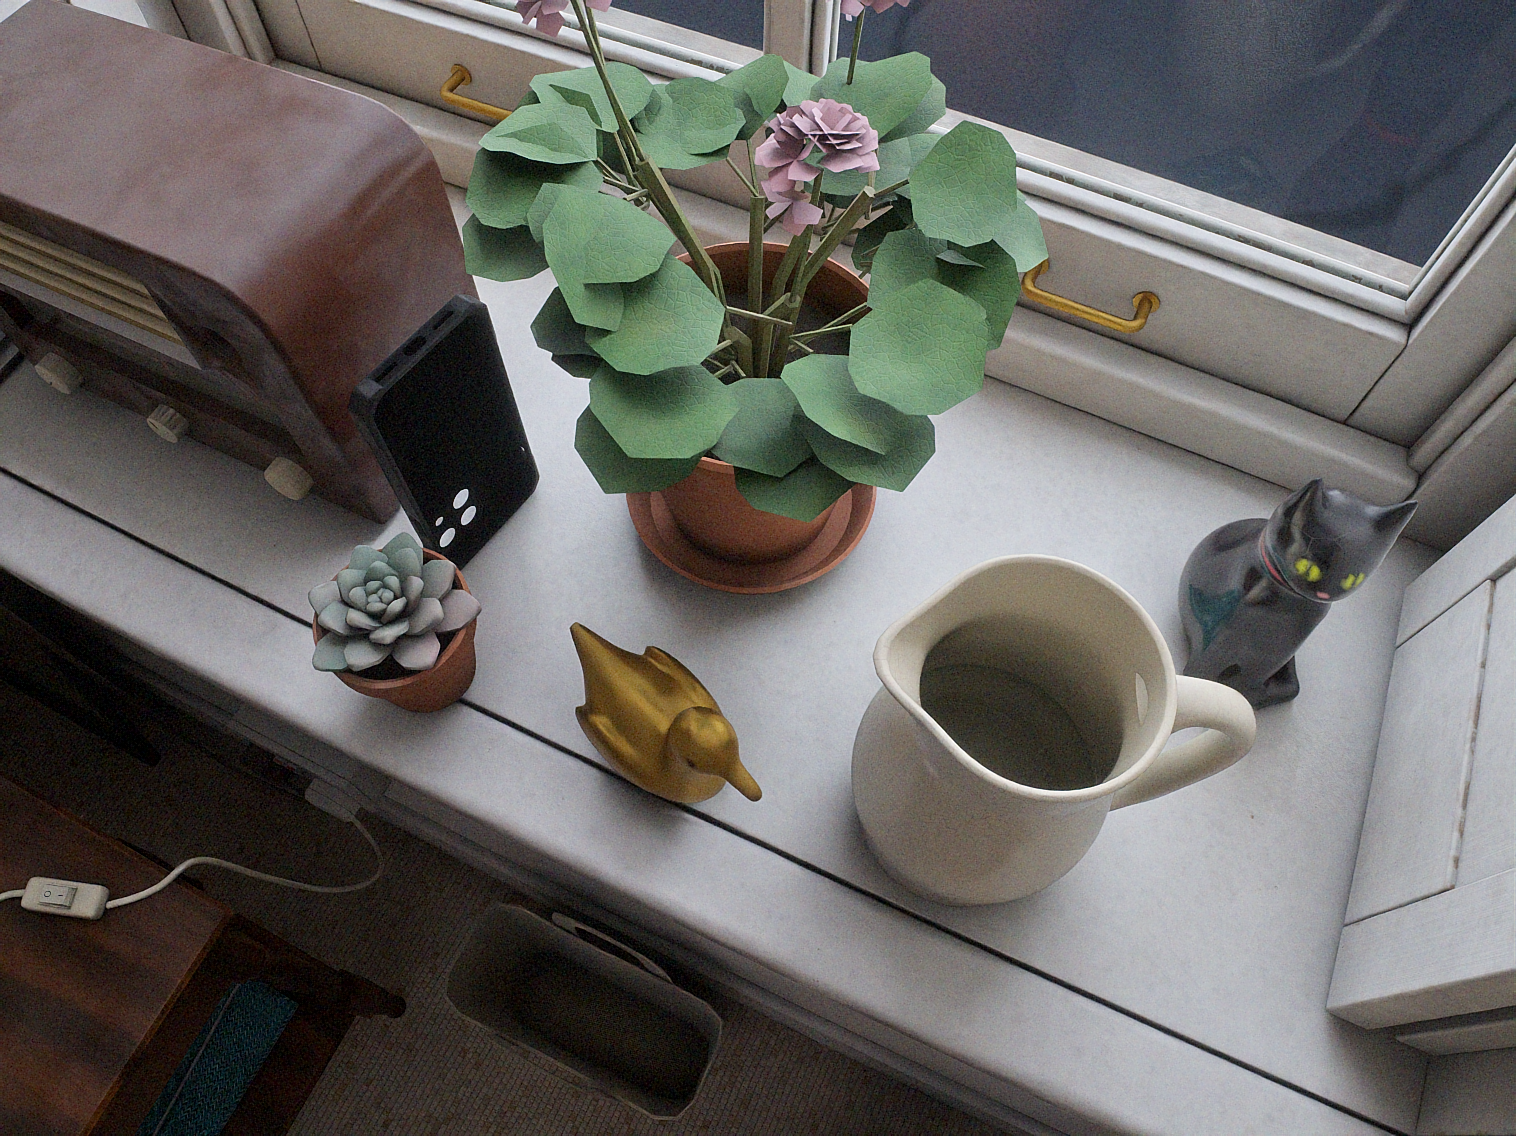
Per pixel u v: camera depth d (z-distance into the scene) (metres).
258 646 0.579
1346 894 0.521
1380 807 0.517
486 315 0.497
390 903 1.258
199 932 0.709
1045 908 0.517
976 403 0.670
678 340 0.380
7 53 0.521
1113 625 0.407
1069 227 0.591
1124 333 0.637
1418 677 0.535
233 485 0.631
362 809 1.313
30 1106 0.651
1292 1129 0.467
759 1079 1.170
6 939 0.702
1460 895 0.413
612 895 1.014
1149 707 0.389
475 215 0.412
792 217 0.322
